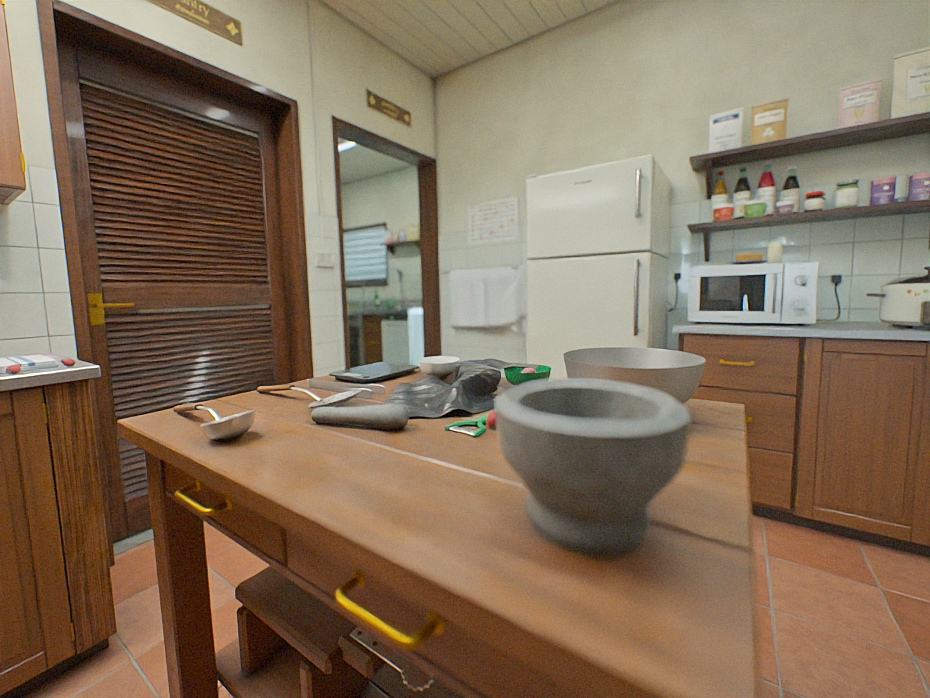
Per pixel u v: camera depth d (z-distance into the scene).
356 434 0.672
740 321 1.777
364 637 0.716
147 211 1.764
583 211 1.897
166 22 1.647
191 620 0.818
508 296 2.772
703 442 0.601
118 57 1.650
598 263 1.879
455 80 2.961
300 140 2.163
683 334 1.860
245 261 2.113
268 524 0.554
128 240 1.707
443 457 0.569
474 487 0.479
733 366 1.737
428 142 3.043
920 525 1.455
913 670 1.062
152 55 1.649
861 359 1.509
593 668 0.255
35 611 1.022
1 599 0.971
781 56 1.914
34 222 1.357
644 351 0.831
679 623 0.278
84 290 1.588
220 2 1.813
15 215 1.318
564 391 0.461
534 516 0.387
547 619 0.284
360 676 0.810
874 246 1.789
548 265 2.021
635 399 0.421
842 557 1.507
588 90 2.431
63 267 1.416
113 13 1.509
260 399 0.920
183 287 1.872
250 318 2.146
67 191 1.415
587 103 2.442
